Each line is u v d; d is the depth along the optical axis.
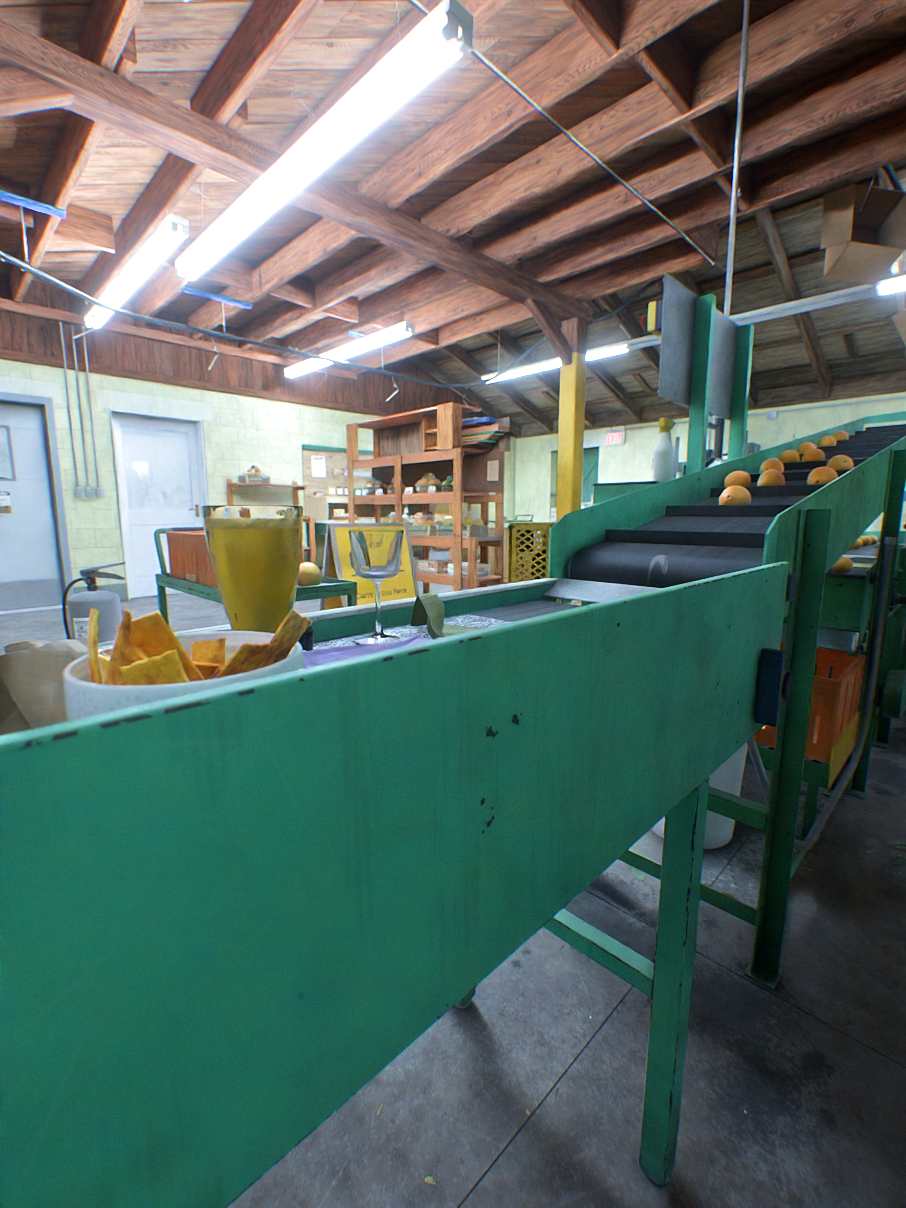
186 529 2.387
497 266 4.249
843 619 1.748
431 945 0.342
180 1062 0.232
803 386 7.013
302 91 2.836
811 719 1.567
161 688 0.266
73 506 5.565
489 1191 0.770
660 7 2.160
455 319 5.543
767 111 2.899
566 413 5.283
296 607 5.605
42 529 5.533
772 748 1.653
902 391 6.290
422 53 1.694
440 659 0.318
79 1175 0.208
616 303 6.122
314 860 0.271
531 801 0.404
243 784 0.239
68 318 5.292
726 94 2.534
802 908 1.329
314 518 7.270
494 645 0.352
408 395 8.548
